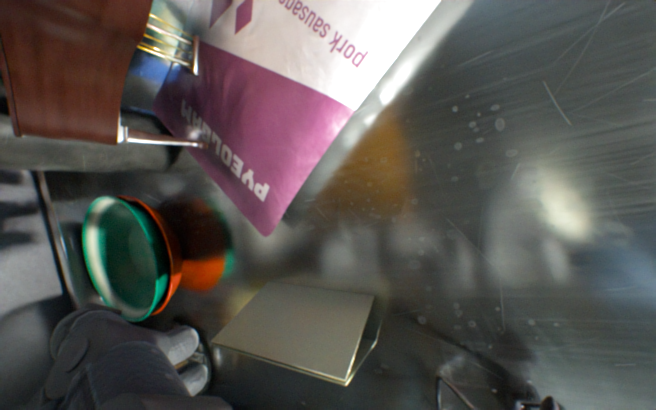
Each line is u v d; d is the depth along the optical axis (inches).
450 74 4.96
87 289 9.39
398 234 5.82
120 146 7.21
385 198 5.83
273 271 7.54
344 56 4.65
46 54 3.15
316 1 4.58
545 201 4.61
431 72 5.09
